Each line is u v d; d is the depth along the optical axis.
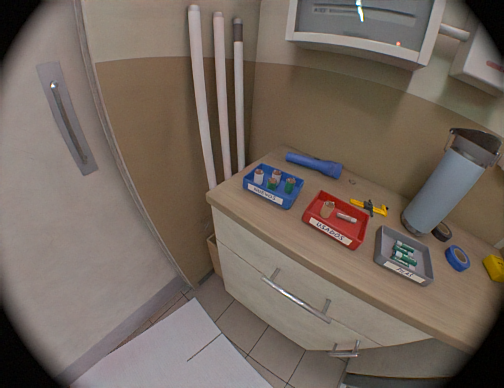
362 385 0.395
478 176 0.164
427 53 0.168
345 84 0.372
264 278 0.313
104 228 0.368
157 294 0.680
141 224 0.475
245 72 0.478
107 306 0.441
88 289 0.361
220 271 0.878
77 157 0.257
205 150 0.435
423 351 0.283
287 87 0.475
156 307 0.712
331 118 0.442
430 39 0.154
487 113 0.181
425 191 0.255
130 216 0.430
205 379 0.513
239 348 0.654
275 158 0.497
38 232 0.219
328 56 0.359
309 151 0.539
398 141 0.352
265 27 0.406
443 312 0.152
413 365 0.277
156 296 0.679
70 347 0.316
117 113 0.254
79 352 0.351
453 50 0.179
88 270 0.351
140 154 0.333
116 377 0.423
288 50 0.411
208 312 0.786
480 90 0.175
